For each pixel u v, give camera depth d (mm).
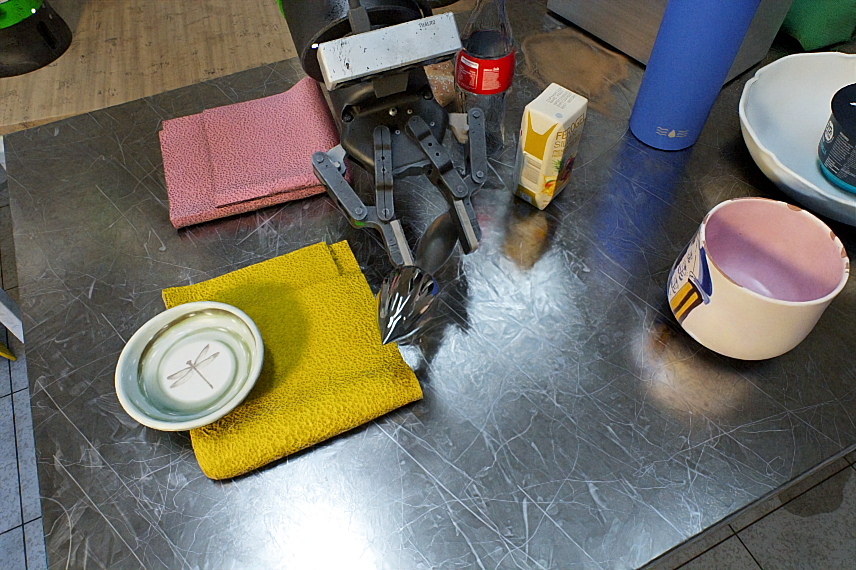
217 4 996
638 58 673
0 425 1269
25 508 1170
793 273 464
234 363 420
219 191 526
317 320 461
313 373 434
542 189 522
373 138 443
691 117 560
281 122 598
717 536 1139
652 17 633
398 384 419
